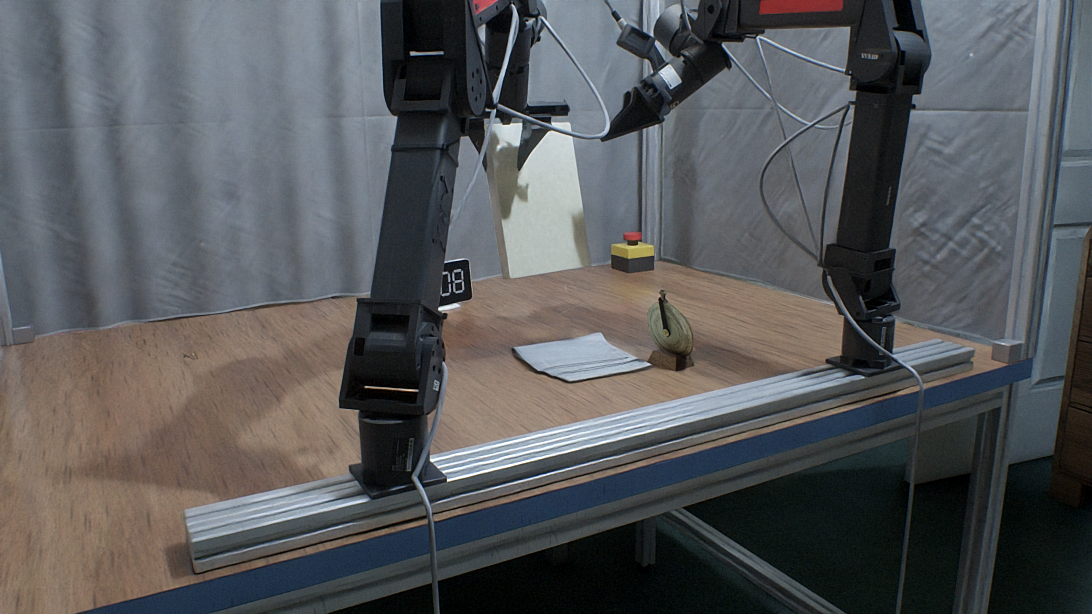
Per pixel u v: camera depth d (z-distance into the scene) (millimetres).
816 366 1131
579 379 1086
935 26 1222
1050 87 1047
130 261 1415
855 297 984
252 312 1493
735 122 1657
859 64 929
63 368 1184
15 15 1261
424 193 749
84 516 745
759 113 1593
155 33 1363
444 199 768
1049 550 2099
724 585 1999
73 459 869
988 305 1225
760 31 1101
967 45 1194
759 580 1668
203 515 682
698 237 1783
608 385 1074
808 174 1485
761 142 1599
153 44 1365
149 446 902
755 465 928
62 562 667
